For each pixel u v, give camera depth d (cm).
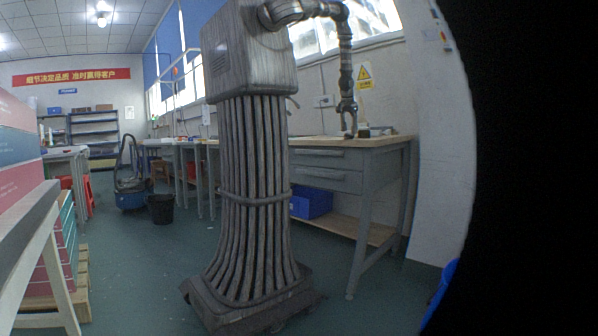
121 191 252.6
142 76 746.1
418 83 70.2
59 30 491.0
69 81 675.2
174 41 444.2
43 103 655.7
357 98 133.8
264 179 76.1
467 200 36.8
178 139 301.1
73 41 568.4
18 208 41.2
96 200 338.6
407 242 96.6
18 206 42.8
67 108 679.8
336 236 149.9
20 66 624.1
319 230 166.6
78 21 466.1
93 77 697.3
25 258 36.6
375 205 125.3
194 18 348.6
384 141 74.9
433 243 61.0
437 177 63.8
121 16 474.5
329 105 155.6
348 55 73.5
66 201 120.3
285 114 79.0
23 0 335.0
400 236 98.4
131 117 741.9
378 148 78.5
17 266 32.2
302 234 165.9
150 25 535.8
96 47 635.3
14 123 49.1
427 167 70.5
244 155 77.8
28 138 61.4
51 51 606.1
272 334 74.4
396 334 42.4
